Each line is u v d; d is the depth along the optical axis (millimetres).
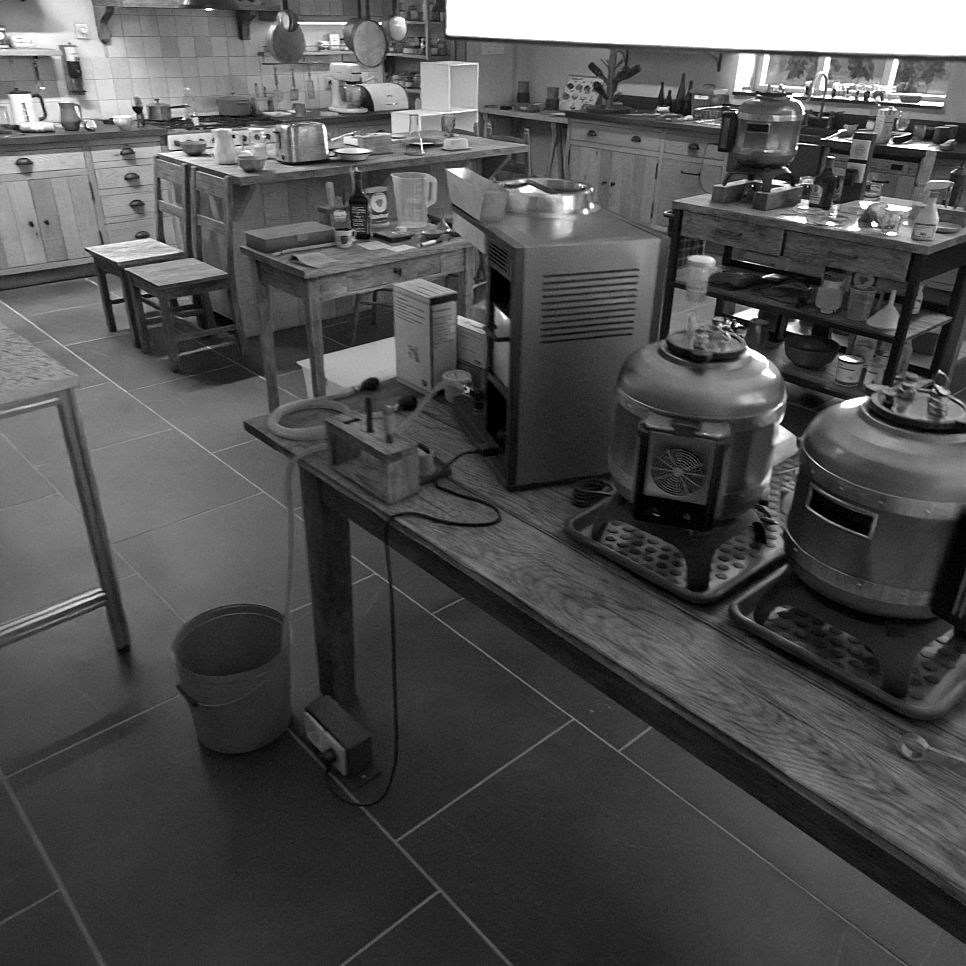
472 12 1584
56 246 5835
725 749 1318
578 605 1514
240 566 2977
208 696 2123
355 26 5169
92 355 4737
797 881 1933
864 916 1864
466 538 1702
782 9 1175
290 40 4960
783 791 1257
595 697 2430
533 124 8583
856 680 1311
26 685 2453
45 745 2257
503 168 5789
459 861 1961
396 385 2390
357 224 3721
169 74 6465
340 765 2148
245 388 4364
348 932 1812
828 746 1234
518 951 1780
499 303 1811
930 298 5786
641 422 1431
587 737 2297
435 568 1781
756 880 1933
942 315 3978
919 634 1321
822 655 1400
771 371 1481
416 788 2141
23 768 2192
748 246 4065
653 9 1314
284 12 4482
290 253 3525
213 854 1973
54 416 4035
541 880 1922
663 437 1392
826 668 1339
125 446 3774
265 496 3404
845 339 4624
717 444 1369
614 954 1778
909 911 1877
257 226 4822
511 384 1737
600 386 1804
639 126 6980
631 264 1697
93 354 4750
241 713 2159
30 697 2411
